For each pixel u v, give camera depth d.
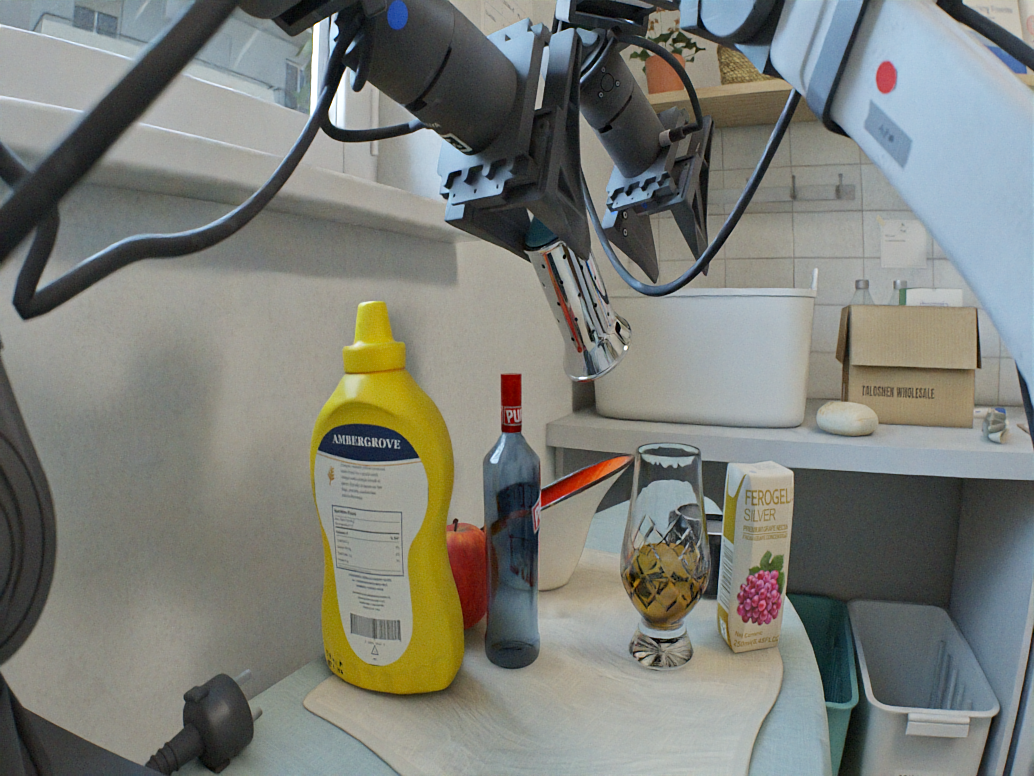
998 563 0.866
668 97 1.337
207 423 0.480
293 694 0.330
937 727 0.782
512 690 0.341
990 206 0.136
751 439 0.934
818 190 1.362
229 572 0.500
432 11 0.281
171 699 0.436
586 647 0.388
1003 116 0.128
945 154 0.152
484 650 0.389
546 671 0.359
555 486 0.537
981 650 0.900
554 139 0.328
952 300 0.923
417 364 0.764
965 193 0.145
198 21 0.083
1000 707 0.757
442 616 0.330
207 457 0.480
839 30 0.187
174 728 0.436
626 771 0.266
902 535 1.284
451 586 0.348
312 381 0.597
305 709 0.316
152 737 0.415
